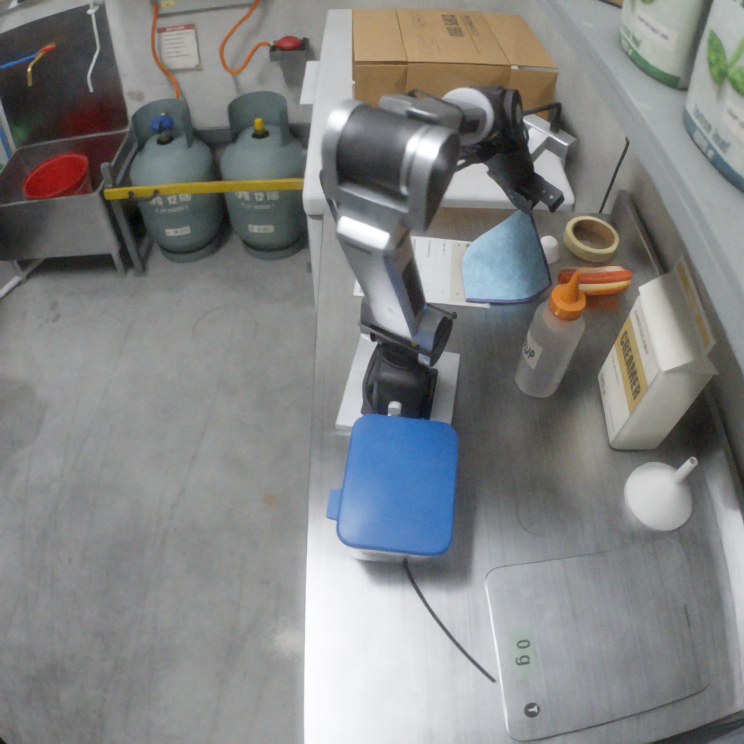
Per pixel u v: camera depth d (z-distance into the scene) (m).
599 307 0.916
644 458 0.755
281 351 1.917
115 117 1.941
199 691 1.283
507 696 0.557
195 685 1.291
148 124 1.856
